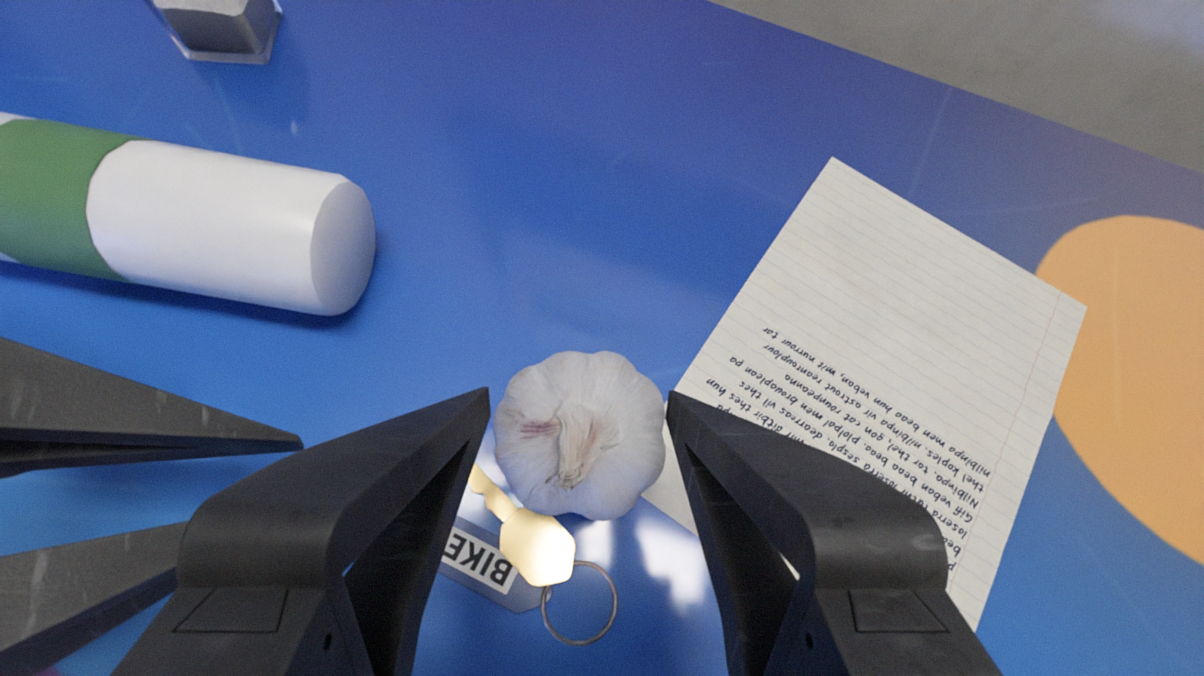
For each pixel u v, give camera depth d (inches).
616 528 7.82
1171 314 10.26
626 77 11.09
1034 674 7.66
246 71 10.16
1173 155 18.21
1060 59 16.74
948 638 2.57
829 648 2.59
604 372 5.49
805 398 8.84
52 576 3.36
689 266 9.57
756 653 3.82
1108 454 9.05
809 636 2.86
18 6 10.18
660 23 11.78
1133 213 11.12
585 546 7.69
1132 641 7.97
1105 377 9.60
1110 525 8.59
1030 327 9.80
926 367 9.28
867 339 9.37
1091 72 16.78
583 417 4.96
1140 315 10.18
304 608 2.57
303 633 2.46
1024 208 10.87
